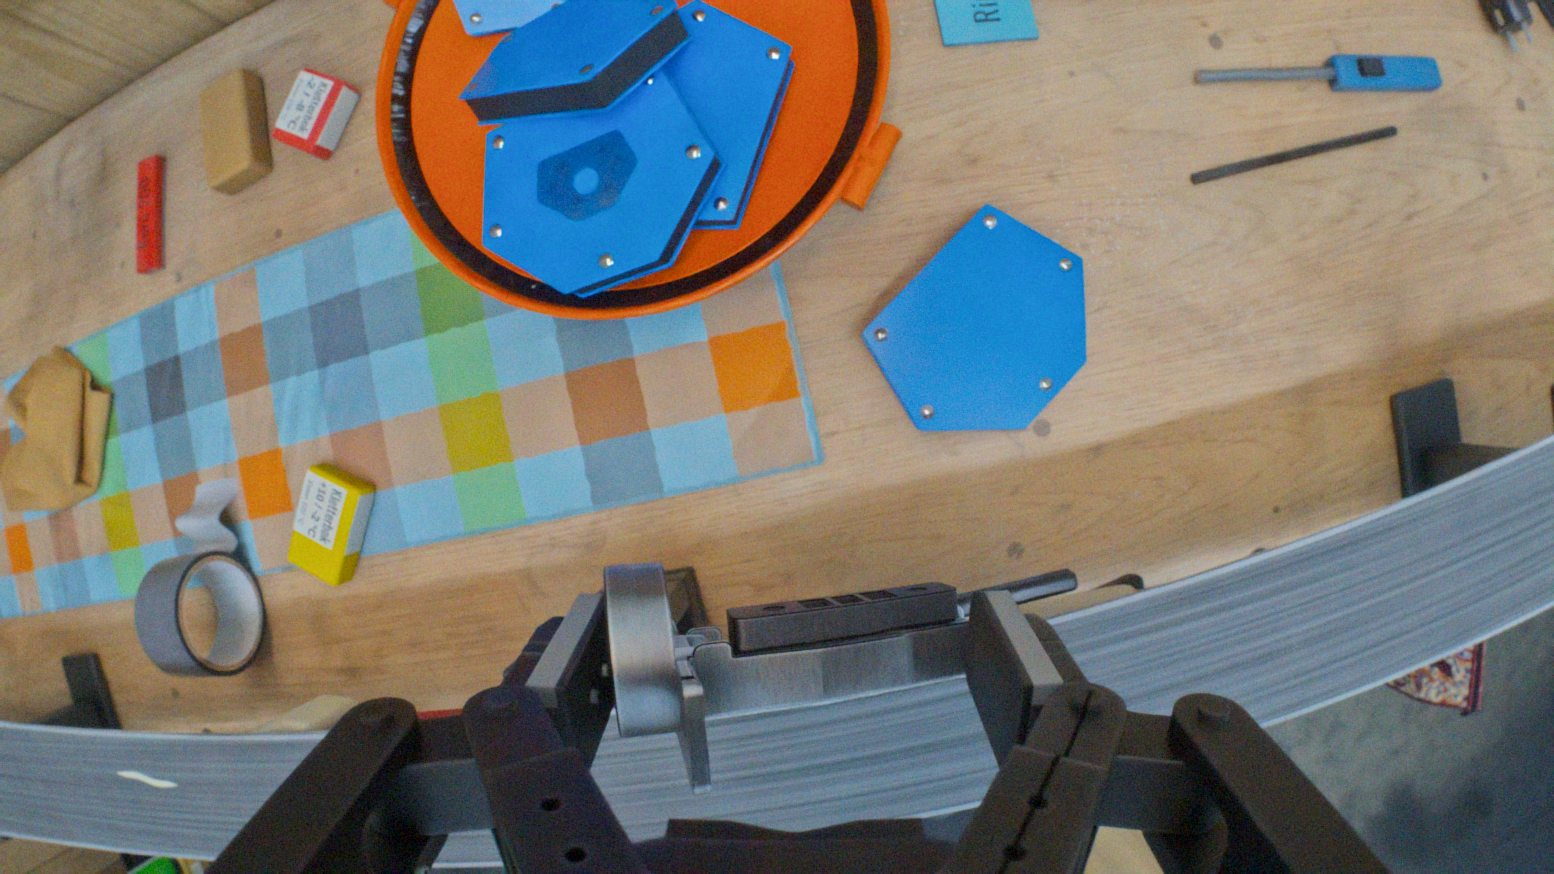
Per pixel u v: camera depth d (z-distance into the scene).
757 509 0.460
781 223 0.410
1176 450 0.441
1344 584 0.270
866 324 0.454
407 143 0.425
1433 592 0.266
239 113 0.453
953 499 0.451
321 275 0.478
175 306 0.490
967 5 0.441
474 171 0.439
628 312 0.401
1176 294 0.439
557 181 0.387
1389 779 1.274
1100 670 0.279
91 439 0.482
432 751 0.096
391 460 0.476
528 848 0.068
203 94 0.456
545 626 0.136
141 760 0.316
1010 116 0.445
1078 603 0.325
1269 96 0.432
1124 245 0.441
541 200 0.389
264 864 0.065
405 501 0.475
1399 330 0.427
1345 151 0.428
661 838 0.079
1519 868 1.234
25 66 0.402
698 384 0.460
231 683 0.492
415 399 0.474
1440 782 1.262
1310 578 0.272
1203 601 0.275
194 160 0.489
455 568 0.475
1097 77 0.441
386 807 0.093
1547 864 1.225
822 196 0.403
